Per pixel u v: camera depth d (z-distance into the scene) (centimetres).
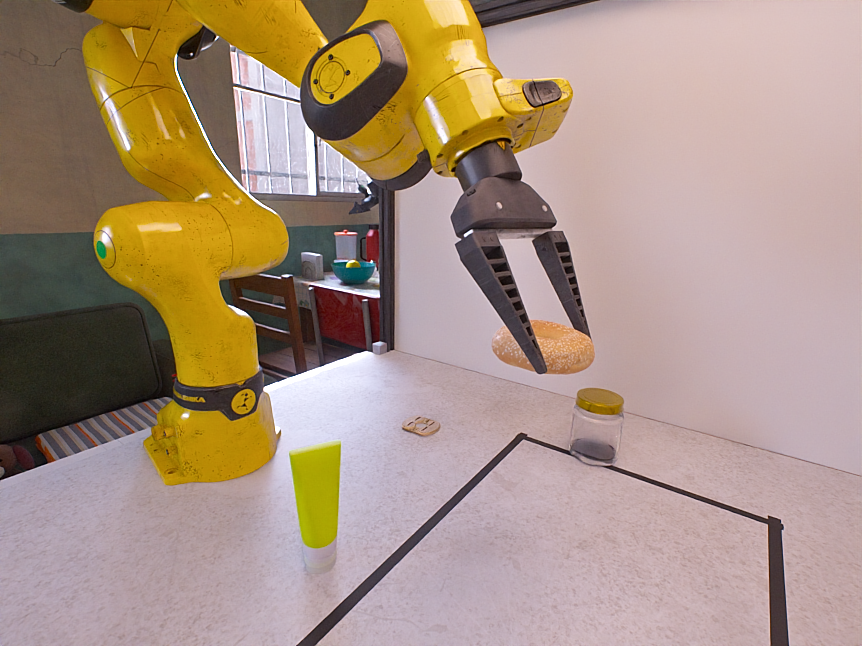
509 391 97.2
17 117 143.6
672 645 41.9
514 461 70.7
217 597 45.5
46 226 153.6
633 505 61.1
